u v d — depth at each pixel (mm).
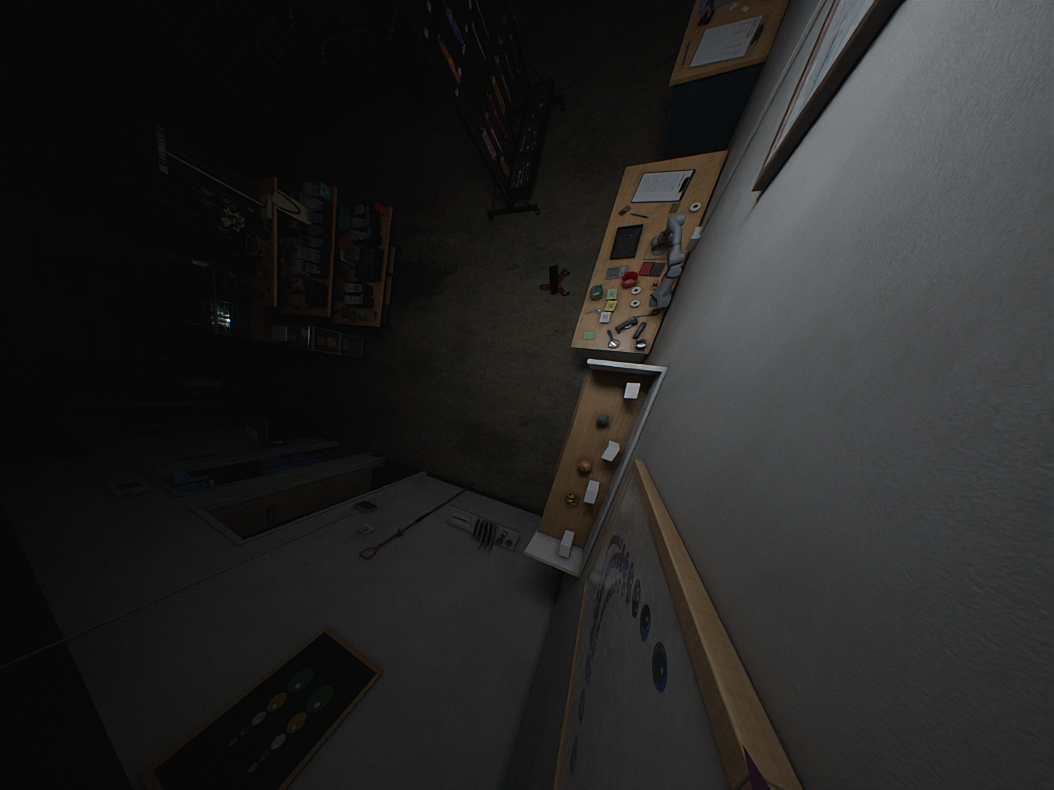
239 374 5803
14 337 4982
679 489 340
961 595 81
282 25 2763
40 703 1009
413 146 3146
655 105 2159
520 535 2626
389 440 4105
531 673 1382
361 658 1316
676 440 433
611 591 427
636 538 397
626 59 2192
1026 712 64
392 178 3341
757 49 1288
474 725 1141
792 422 181
